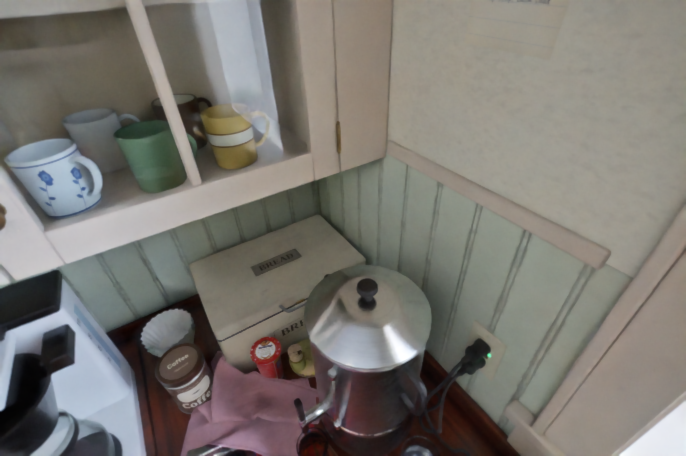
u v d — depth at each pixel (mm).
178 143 458
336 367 492
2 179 375
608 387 425
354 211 892
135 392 783
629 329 377
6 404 546
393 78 585
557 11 342
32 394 561
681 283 321
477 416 703
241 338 760
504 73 413
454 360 735
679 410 575
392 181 696
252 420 739
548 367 518
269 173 552
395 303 515
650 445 535
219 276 843
